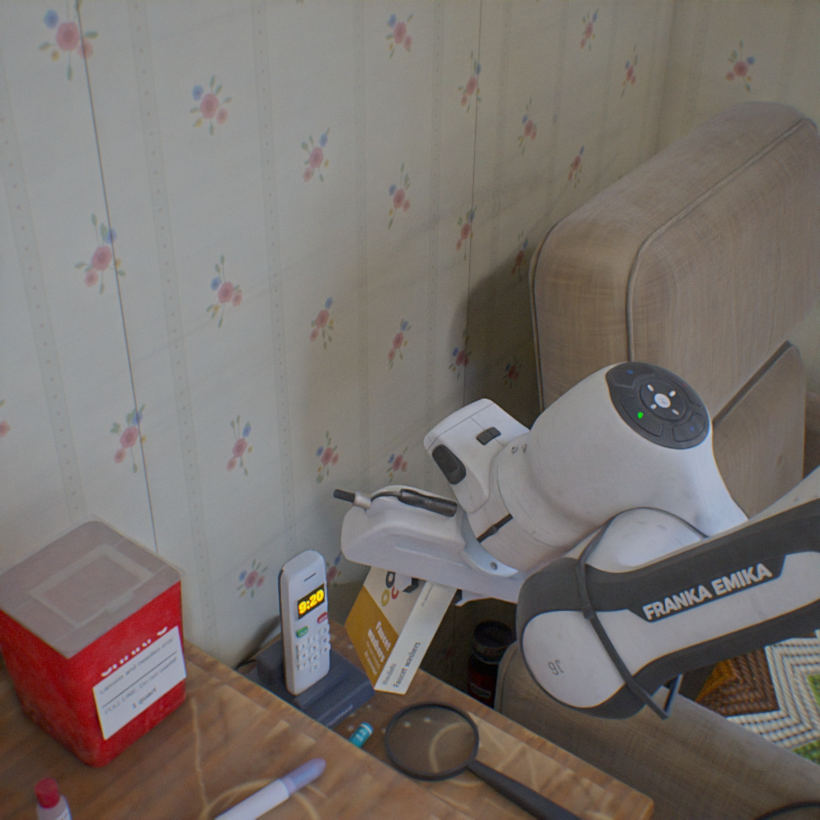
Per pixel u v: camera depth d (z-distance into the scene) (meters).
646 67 1.644
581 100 1.517
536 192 1.503
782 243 1.307
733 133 1.290
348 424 1.323
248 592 1.274
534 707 1.247
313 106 1.083
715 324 1.196
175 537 1.136
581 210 1.149
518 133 1.412
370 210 1.215
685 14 1.641
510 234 1.484
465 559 0.859
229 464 1.166
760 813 1.119
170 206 0.977
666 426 0.702
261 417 1.183
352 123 1.140
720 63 1.642
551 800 1.095
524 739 1.172
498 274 1.495
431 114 1.246
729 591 0.601
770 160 1.289
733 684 1.368
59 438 0.964
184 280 1.021
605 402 0.708
